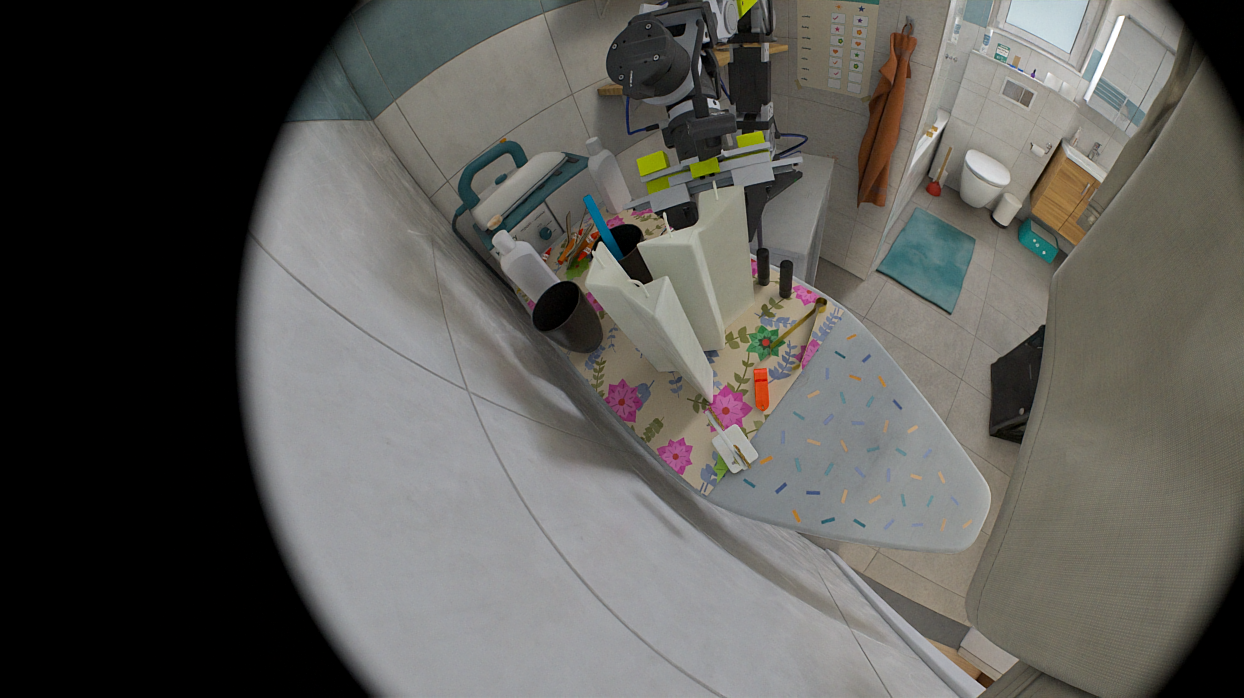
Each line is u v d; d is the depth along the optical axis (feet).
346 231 0.213
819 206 1.984
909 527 0.939
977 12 2.872
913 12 1.495
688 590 0.537
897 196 3.483
